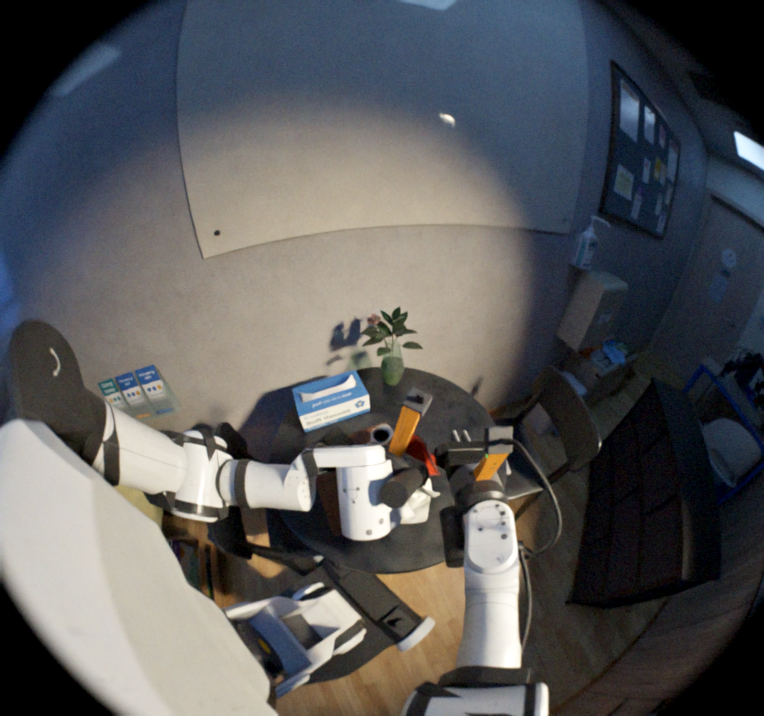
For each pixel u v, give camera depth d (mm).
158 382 707
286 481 298
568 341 1212
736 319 1010
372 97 417
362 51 314
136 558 76
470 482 370
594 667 393
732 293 998
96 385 601
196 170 401
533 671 506
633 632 451
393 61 349
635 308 1534
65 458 62
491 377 1352
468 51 336
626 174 689
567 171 665
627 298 1384
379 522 286
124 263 451
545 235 852
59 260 307
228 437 742
